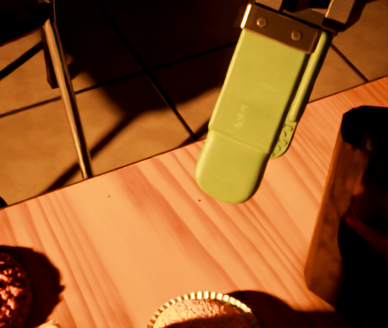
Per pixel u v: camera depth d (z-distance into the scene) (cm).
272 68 37.3
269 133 37.8
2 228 61.9
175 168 66.0
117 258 60.1
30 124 180.0
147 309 57.2
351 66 193.2
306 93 47.4
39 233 61.6
